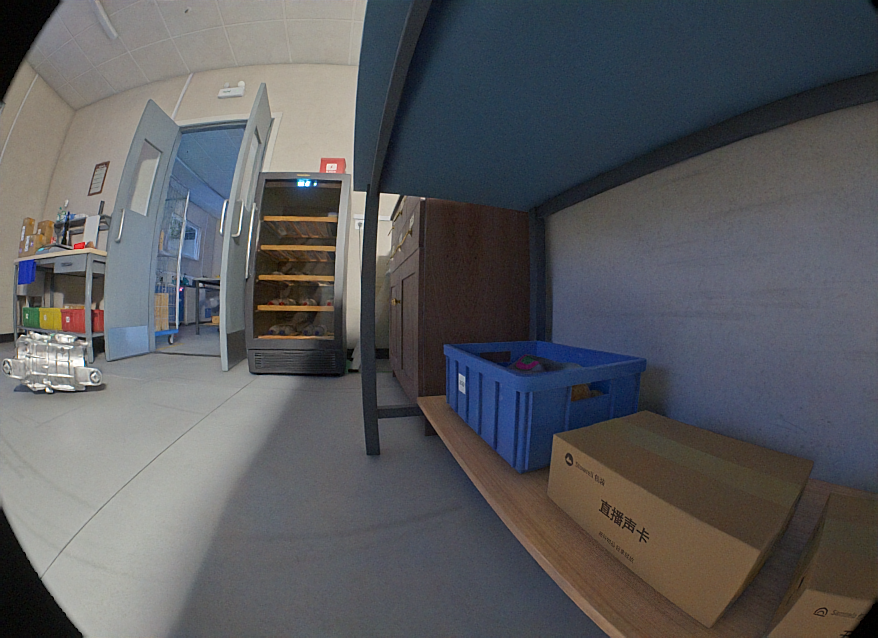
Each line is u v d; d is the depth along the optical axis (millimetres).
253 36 1507
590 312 809
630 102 380
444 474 688
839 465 166
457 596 306
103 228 1341
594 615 155
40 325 676
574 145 551
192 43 1243
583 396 467
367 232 770
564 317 921
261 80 1921
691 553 144
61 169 919
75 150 1004
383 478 649
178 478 428
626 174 597
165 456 487
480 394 560
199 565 230
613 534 233
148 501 303
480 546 425
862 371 165
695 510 163
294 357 1571
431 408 757
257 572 274
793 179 277
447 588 323
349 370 1811
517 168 684
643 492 212
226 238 1491
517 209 1000
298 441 789
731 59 210
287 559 326
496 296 1013
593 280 799
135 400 739
